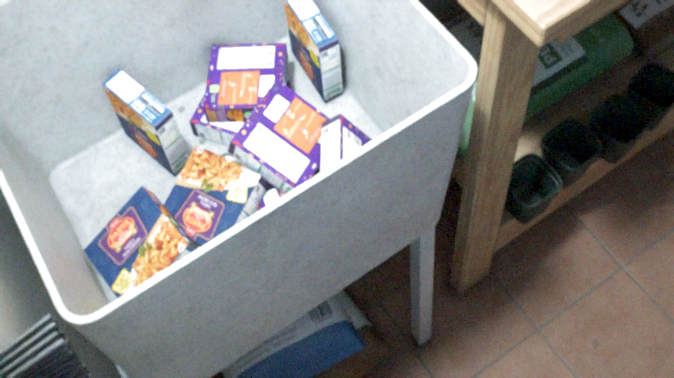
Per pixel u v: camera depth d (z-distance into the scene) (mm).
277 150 1162
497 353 1647
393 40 1095
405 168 987
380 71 1179
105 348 882
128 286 1122
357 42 1205
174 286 852
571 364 1624
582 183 1689
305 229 943
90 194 1258
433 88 1054
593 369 1616
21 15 1076
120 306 814
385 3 1066
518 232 1666
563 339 1653
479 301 1709
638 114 1598
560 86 1639
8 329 798
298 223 920
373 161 918
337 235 1014
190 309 917
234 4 1281
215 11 1268
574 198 1823
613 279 1714
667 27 1719
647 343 1636
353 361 1579
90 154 1299
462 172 1645
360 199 974
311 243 984
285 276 1011
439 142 990
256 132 1163
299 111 1193
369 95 1257
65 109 1224
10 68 1120
